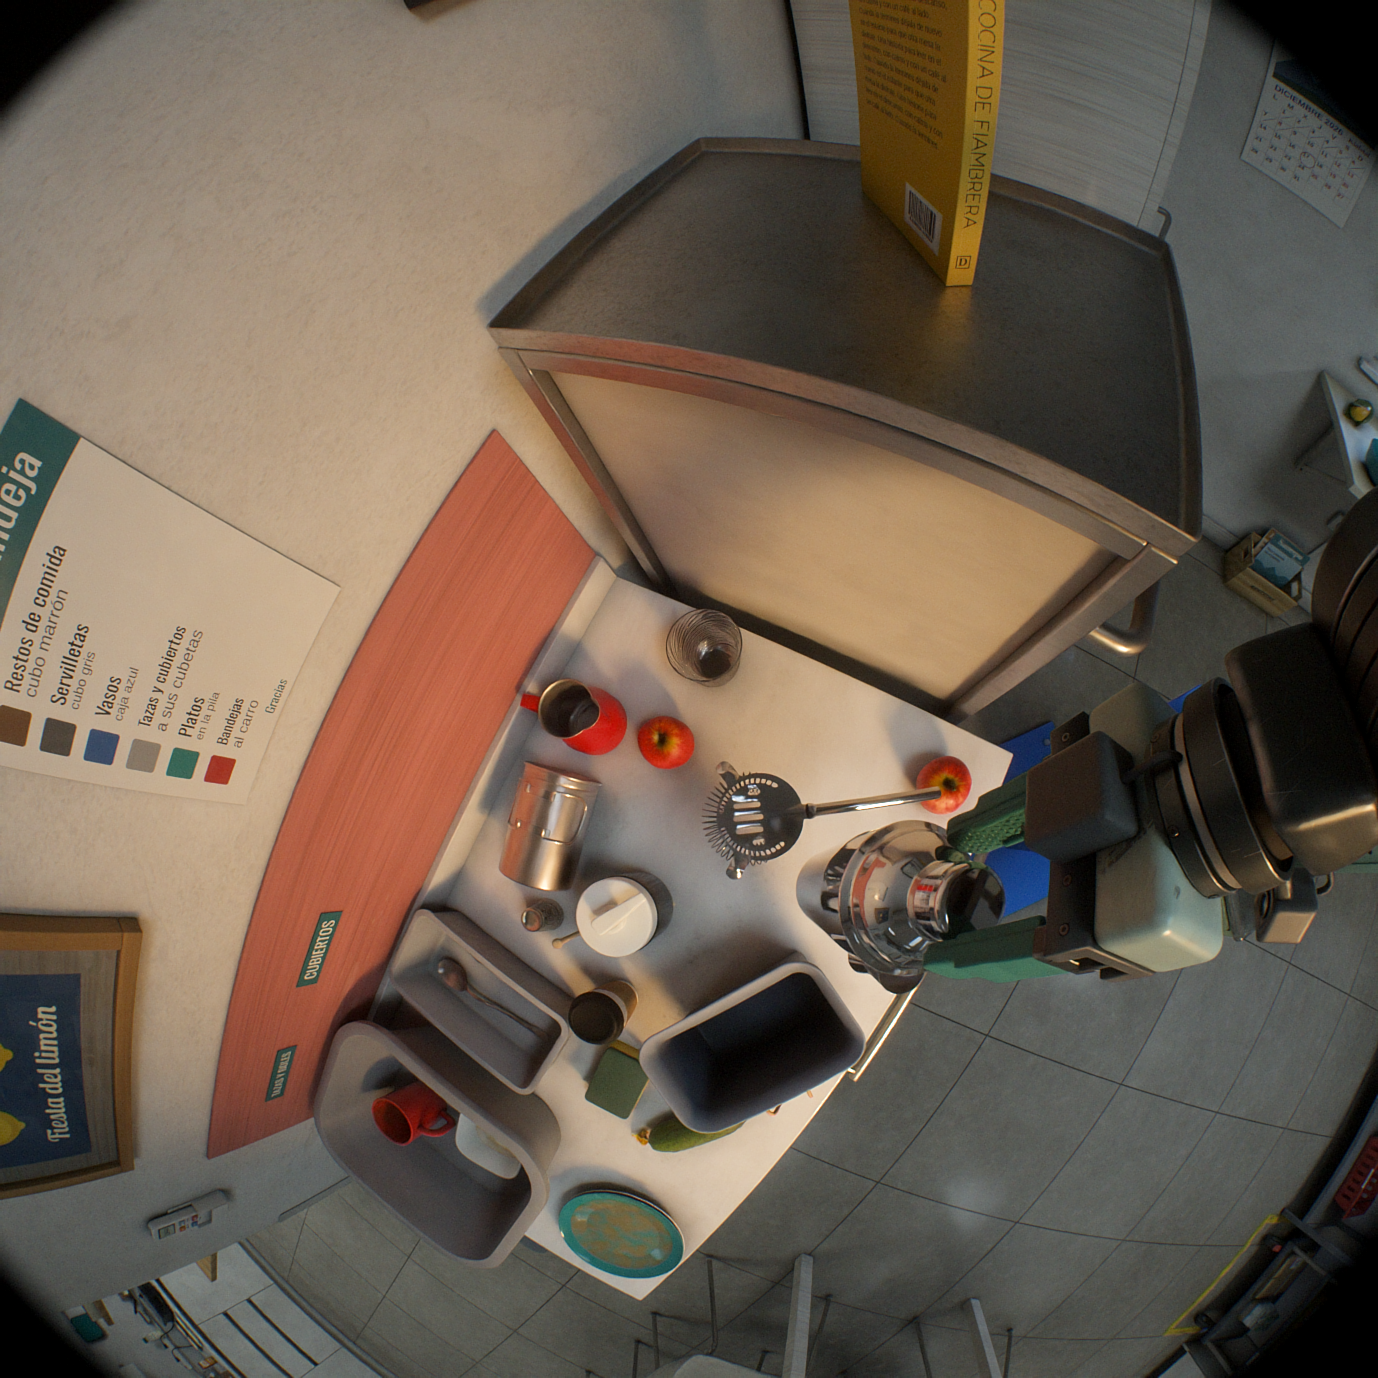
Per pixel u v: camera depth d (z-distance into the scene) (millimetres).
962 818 234
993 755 580
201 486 239
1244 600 1211
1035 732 1344
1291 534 963
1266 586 1086
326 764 432
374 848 536
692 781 662
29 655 159
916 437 242
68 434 139
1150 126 224
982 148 153
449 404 391
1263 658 90
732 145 350
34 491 133
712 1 259
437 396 376
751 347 274
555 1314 1138
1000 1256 894
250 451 260
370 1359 1072
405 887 615
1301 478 788
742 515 464
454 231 293
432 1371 1046
